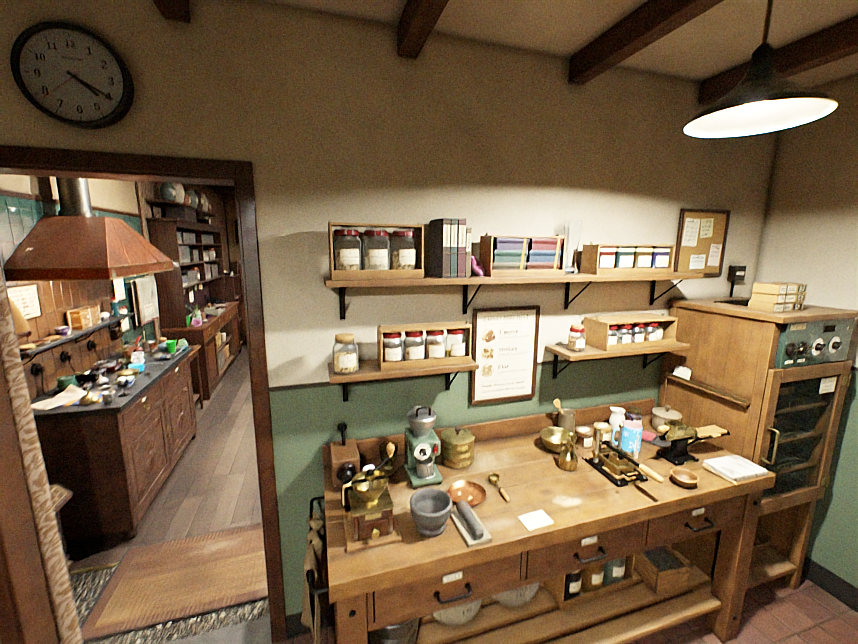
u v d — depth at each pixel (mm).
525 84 1701
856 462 1948
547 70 1721
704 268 2194
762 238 2308
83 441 2246
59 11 1204
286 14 1386
